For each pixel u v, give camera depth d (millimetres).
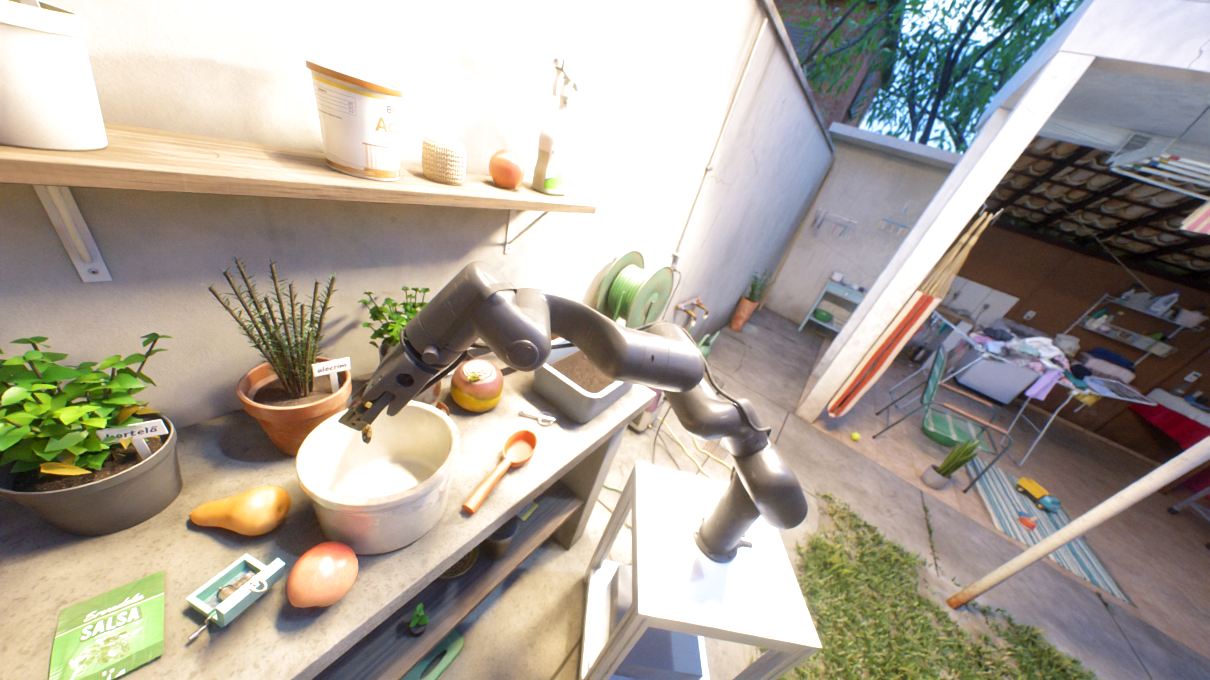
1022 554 1641
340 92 479
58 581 437
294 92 541
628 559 1565
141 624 424
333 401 615
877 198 4474
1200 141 2624
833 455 2721
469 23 675
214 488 569
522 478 751
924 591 1897
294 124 558
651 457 2129
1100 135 2890
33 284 447
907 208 4343
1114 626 2096
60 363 495
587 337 564
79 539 474
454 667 1112
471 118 765
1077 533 1499
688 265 2286
